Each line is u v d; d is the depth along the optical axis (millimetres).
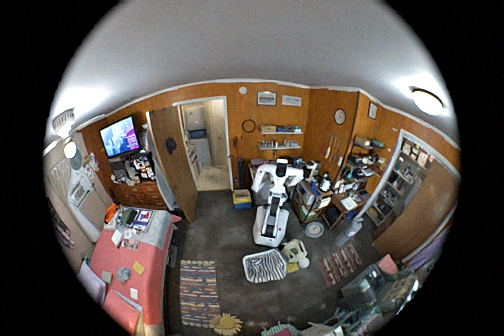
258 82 1730
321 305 622
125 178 1618
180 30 220
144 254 803
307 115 2162
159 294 513
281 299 855
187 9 112
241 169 2314
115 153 1327
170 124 1478
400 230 661
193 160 3003
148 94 1373
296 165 2438
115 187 1561
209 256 1439
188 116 2949
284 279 1131
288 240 1716
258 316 639
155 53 321
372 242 1201
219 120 3136
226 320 541
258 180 1417
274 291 979
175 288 828
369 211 1817
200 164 3474
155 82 876
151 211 1369
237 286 1056
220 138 3403
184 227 1844
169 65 572
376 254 960
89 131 730
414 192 635
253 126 2126
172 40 273
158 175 1259
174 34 232
